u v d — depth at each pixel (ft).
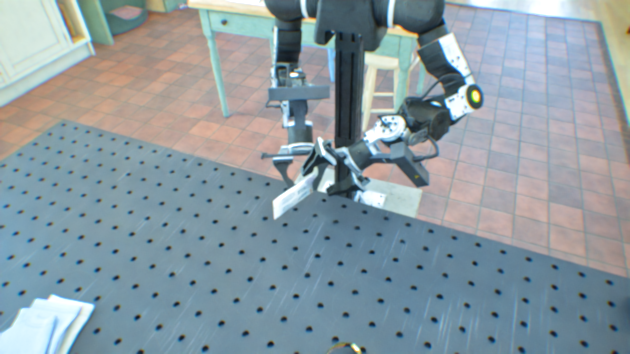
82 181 3.458
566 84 9.611
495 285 2.628
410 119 2.663
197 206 3.211
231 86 9.817
